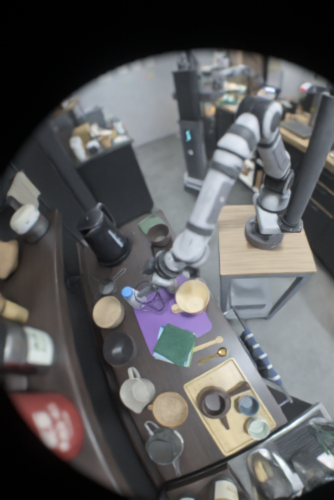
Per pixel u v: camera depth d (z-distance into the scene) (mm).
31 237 278
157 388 559
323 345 1344
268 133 261
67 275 603
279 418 493
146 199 1877
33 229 272
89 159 1232
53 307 228
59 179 1144
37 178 1024
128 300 614
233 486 346
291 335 1404
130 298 612
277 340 1397
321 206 1289
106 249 698
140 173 1594
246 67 1065
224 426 447
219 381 556
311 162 357
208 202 299
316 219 1404
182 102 1192
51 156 996
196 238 329
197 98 1139
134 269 764
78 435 146
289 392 1217
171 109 2667
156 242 745
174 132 3090
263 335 1423
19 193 364
